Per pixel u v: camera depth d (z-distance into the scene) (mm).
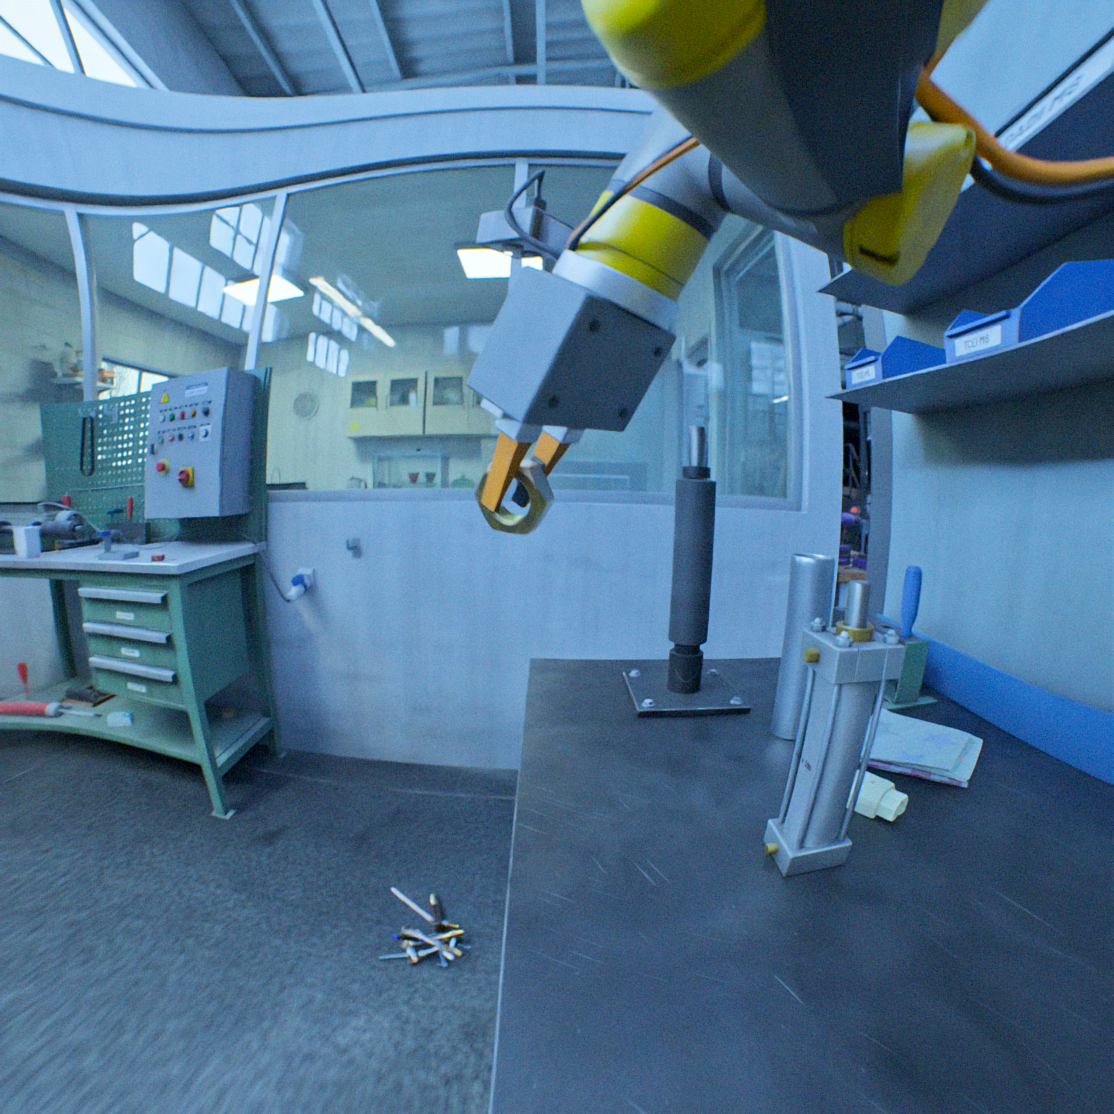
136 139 1663
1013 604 527
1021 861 293
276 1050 734
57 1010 808
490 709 2031
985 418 569
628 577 1963
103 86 1623
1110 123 337
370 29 3777
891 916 259
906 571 628
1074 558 438
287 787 1749
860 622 317
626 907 312
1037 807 350
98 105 1631
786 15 89
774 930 270
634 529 1939
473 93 1641
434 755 2058
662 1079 177
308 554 1942
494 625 1984
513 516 344
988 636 575
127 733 1535
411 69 4168
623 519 1934
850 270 611
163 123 1638
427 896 1277
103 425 1793
